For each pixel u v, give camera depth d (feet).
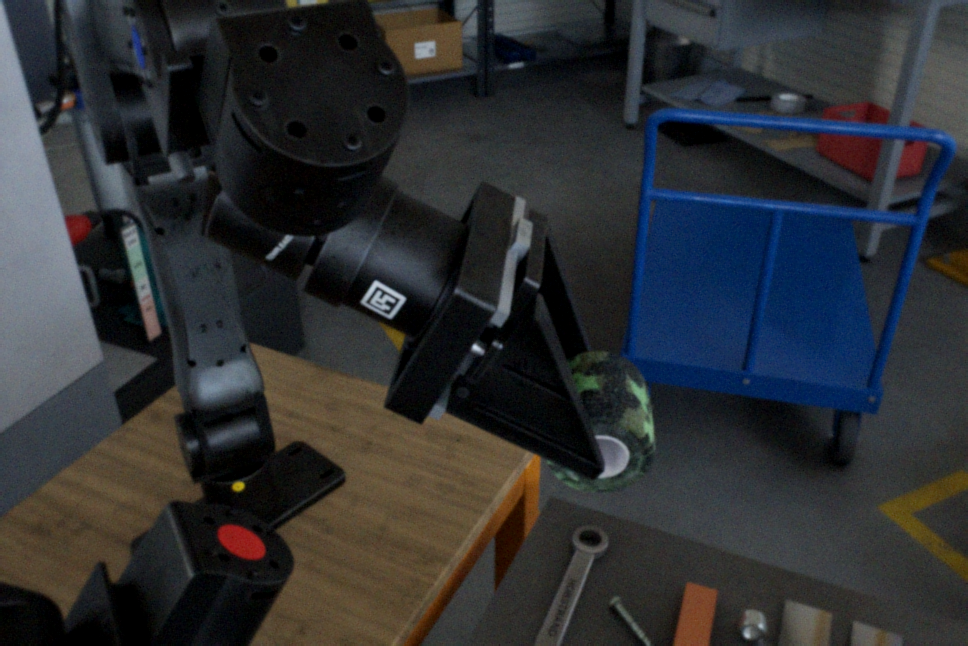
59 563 2.509
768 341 7.243
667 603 2.394
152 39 1.176
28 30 7.498
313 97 0.975
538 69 15.707
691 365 6.973
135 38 1.238
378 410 3.081
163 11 1.178
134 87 1.917
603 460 1.356
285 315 7.600
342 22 1.015
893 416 7.532
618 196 11.249
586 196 11.254
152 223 2.057
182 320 2.180
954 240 10.202
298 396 3.150
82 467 2.844
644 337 7.302
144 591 1.445
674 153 12.429
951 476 6.906
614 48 15.159
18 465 5.000
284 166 0.966
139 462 2.863
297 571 2.480
